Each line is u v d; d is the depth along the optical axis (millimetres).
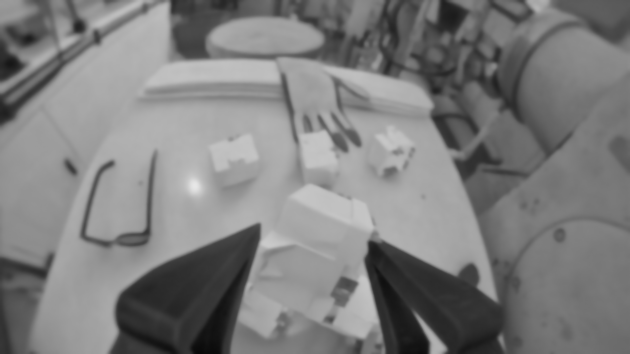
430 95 2099
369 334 172
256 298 158
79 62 436
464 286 56
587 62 169
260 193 268
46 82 307
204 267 57
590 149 136
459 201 327
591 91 168
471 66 471
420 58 2241
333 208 94
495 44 382
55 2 277
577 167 156
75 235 157
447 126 810
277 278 90
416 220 289
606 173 114
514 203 272
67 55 366
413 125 418
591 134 133
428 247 267
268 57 569
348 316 162
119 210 202
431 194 322
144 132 281
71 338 91
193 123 312
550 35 229
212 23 1217
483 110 1422
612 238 98
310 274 87
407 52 784
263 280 91
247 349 161
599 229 115
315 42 674
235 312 71
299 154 297
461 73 553
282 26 735
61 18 392
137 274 169
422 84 2218
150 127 289
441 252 266
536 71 279
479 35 429
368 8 820
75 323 102
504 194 457
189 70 339
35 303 353
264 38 636
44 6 245
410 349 63
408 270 70
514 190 275
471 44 467
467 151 575
